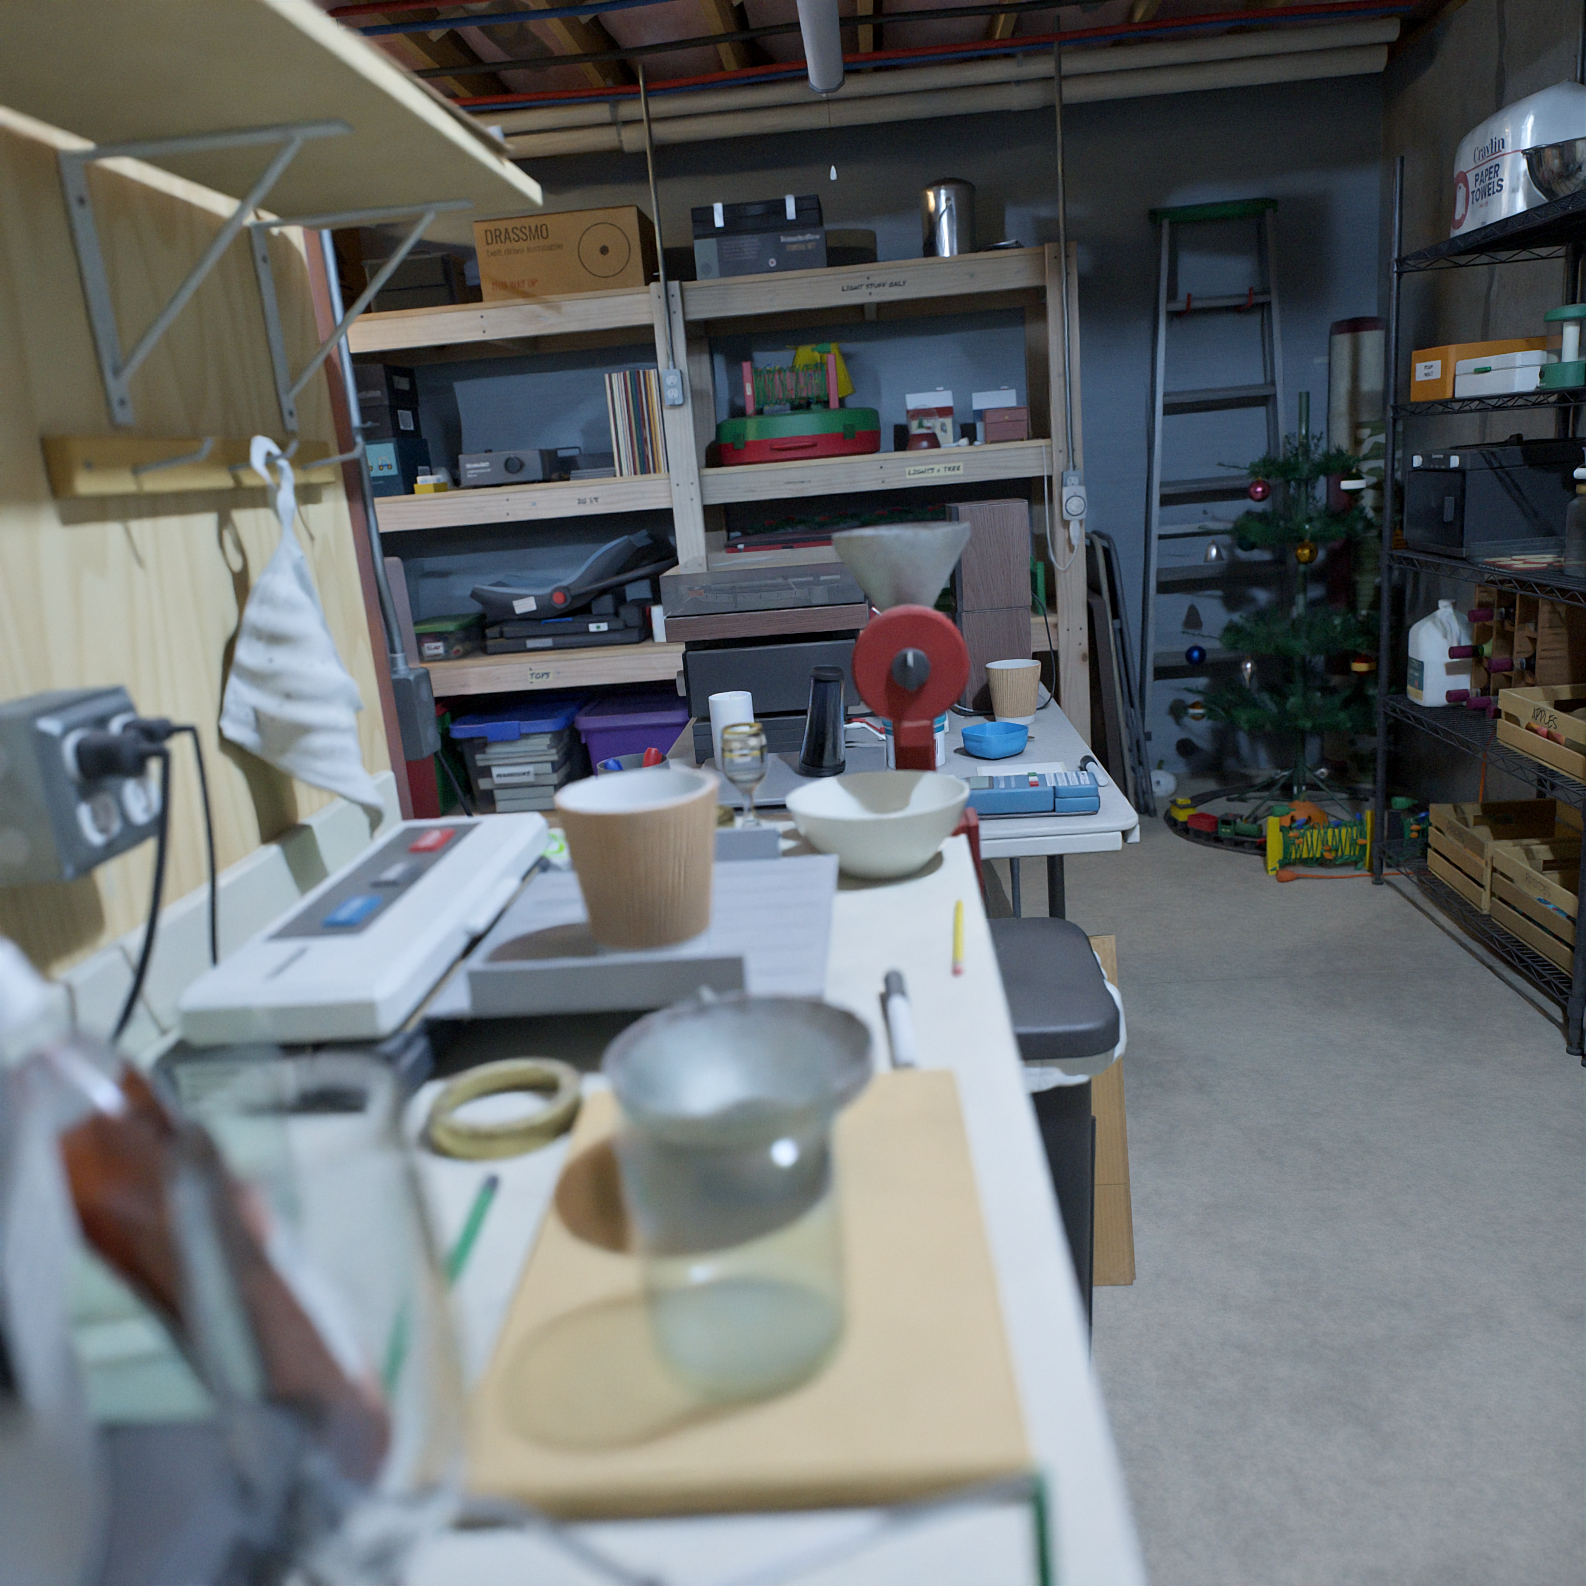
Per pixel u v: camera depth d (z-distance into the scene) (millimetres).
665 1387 494
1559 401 3196
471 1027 879
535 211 4497
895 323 4515
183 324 1038
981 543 2473
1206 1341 1831
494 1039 857
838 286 3915
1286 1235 2053
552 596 4244
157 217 1010
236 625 1091
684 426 4010
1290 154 4303
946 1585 416
